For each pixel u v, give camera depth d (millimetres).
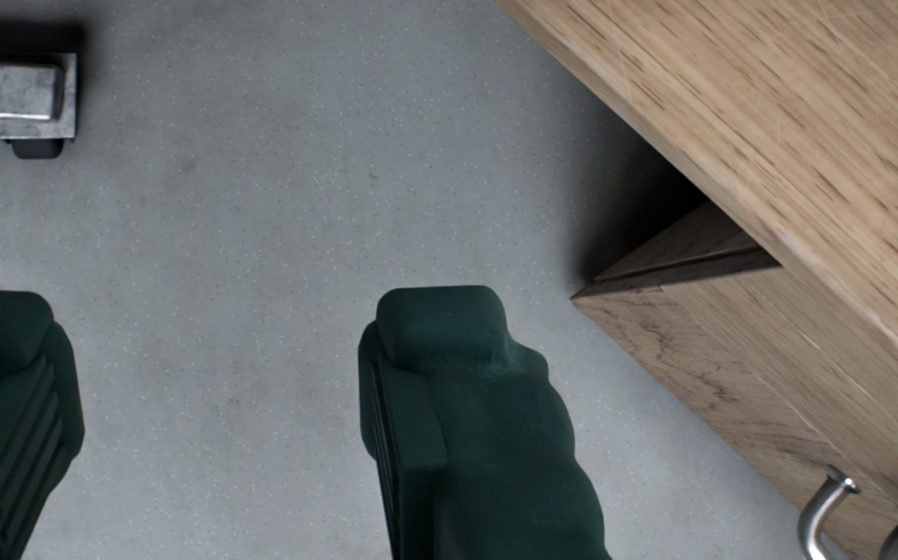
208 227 1162
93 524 1149
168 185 1163
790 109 441
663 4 441
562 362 1167
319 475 1157
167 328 1158
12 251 1156
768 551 1165
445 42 1175
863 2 443
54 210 1159
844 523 1008
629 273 992
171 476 1153
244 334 1160
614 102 452
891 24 443
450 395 231
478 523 209
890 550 712
